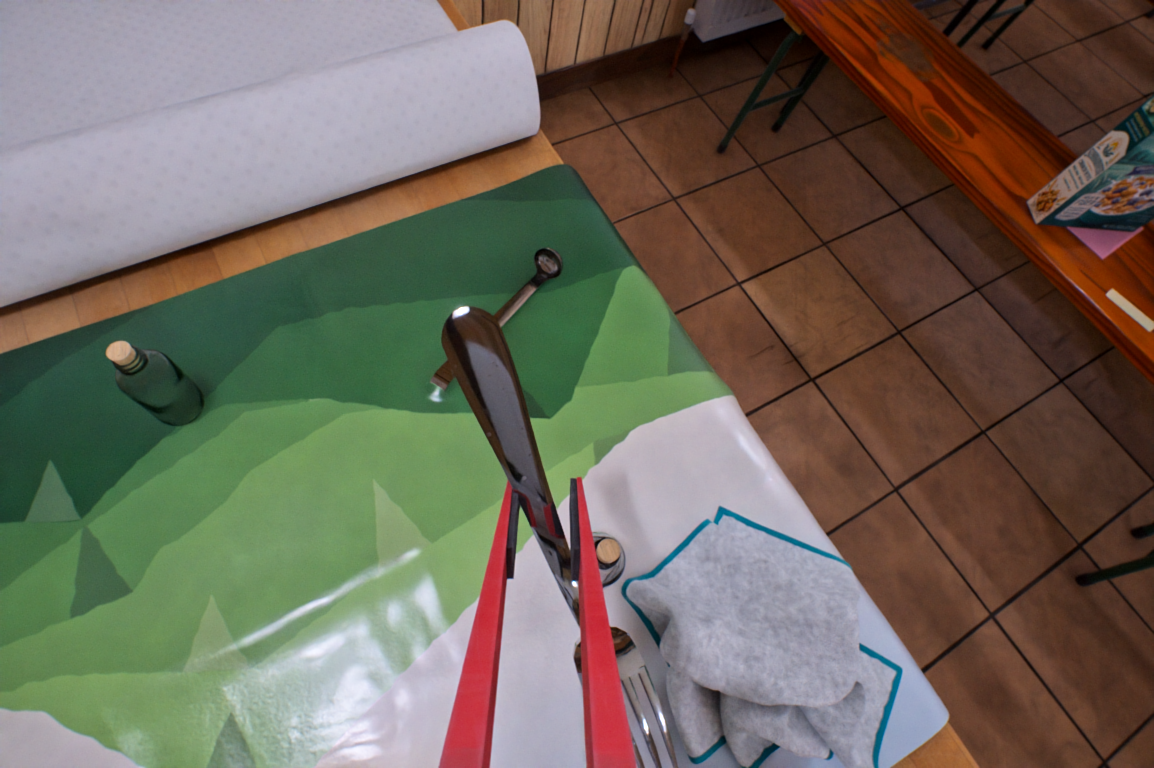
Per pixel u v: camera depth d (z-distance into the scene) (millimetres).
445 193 641
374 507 495
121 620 441
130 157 499
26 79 642
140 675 424
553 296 600
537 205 644
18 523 460
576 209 645
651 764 440
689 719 439
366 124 567
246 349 540
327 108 549
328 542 479
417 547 479
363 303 573
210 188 531
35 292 519
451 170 655
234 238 588
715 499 530
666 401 560
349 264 590
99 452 489
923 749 466
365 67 564
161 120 511
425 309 578
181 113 517
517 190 651
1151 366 1017
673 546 509
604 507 516
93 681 422
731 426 557
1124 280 1085
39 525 461
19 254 490
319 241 598
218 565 464
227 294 561
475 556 487
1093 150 1014
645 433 544
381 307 574
